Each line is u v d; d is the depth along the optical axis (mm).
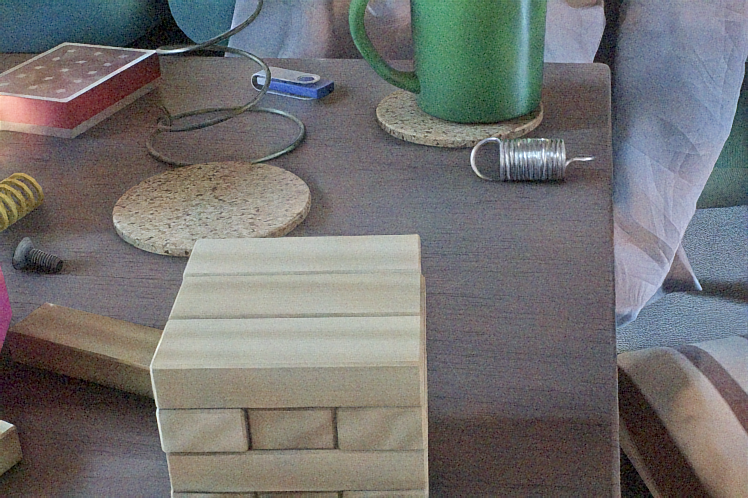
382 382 296
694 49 1046
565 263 490
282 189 559
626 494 986
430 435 385
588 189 556
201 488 317
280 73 702
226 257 350
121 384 415
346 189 569
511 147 558
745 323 1236
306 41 1109
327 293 327
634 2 1062
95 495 365
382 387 297
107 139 646
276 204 543
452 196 556
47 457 384
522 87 618
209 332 311
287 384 298
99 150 632
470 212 539
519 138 565
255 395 300
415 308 318
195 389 300
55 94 648
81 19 1233
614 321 447
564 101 668
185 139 641
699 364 968
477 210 541
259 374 297
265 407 303
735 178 1188
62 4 1225
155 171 601
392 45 1164
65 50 725
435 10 598
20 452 381
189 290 333
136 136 648
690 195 1097
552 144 557
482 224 527
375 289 328
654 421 932
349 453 309
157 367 298
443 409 398
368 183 575
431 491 359
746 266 1350
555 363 421
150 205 549
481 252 502
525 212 537
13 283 496
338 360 295
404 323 311
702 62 1050
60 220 552
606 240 507
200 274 342
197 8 1202
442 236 518
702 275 1335
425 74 624
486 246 507
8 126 665
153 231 523
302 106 680
